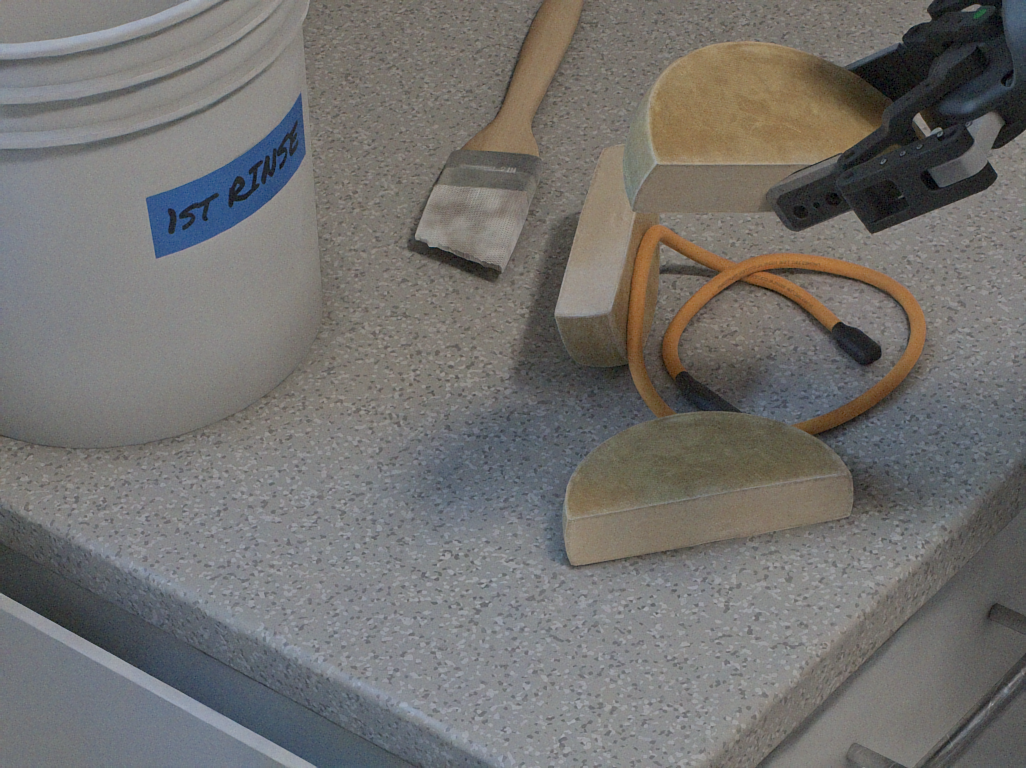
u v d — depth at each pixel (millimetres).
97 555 1482
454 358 1566
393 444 1519
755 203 1225
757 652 1392
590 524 1427
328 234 1653
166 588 1458
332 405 1545
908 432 1497
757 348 1554
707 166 1194
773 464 1444
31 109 1382
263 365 1541
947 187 1153
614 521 1429
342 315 1600
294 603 1439
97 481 1515
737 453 1452
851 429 1502
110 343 1484
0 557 1559
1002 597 1592
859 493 1467
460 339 1577
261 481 1506
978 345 1543
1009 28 1143
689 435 1464
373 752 1430
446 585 1441
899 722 1556
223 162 1442
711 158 1195
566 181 1673
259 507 1492
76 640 1484
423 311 1597
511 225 1615
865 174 1165
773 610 1412
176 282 1470
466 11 1807
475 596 1433
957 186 1151
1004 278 1581
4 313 1476
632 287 1506
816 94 1239
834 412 1500
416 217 1659
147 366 1499
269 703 1467
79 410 1515
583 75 1748
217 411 1537
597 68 1752
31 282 1457
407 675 1398
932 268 1592
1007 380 1521
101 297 1463
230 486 1505
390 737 1402
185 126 1414
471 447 1513
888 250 1606
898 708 1547
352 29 1802
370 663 1405
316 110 1742
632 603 1422
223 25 1396
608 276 1491
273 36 1435
